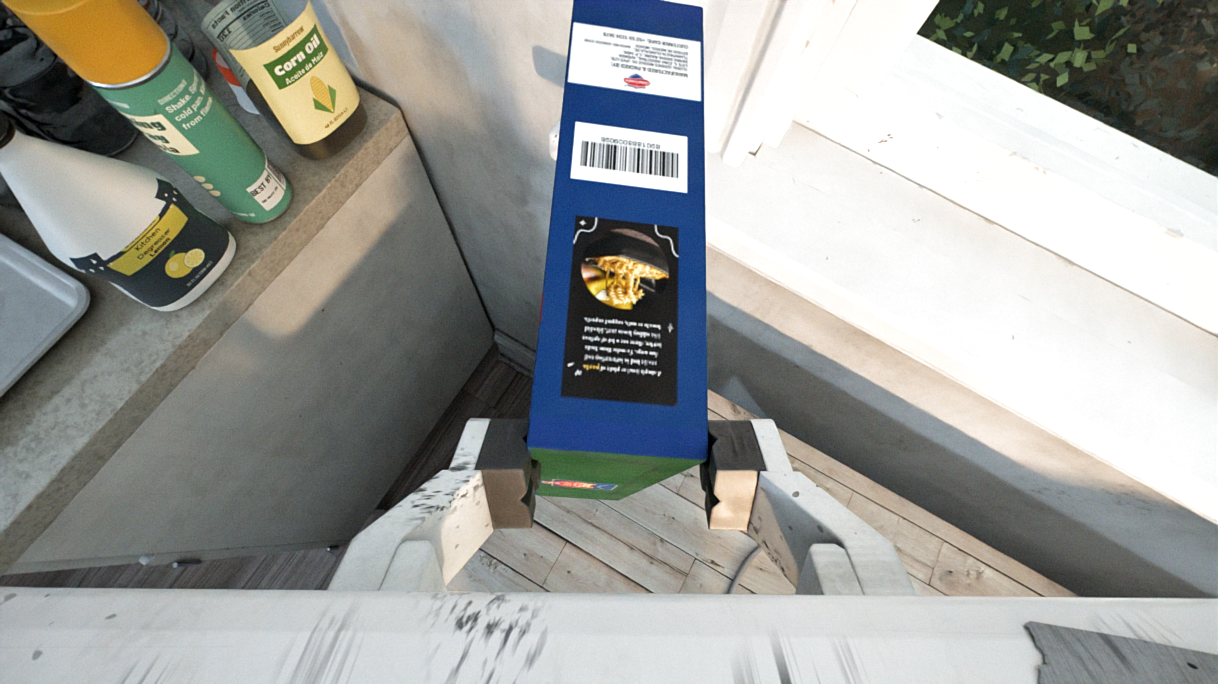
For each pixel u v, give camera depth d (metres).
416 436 1.232
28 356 0.476
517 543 0.485
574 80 0.134
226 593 0.071
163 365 0.510
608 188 0.125
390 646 0.063
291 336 0.655
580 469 0.127
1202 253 0.340
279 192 0.546
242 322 0.572
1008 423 0.526
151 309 0.522
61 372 0.497
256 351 0.614
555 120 0.501
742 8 0.297
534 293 0.955
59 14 0.333
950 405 0.554
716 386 0.866
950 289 0.378
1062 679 0.059
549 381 0.107
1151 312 0.384
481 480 0.101
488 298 1.143
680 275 0.119
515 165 0.610
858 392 0.633
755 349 0.681
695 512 0.505
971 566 0.507
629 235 0.121
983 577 0.504
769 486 0.097
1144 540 0.575
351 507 1.107
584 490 0.182
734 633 0.064
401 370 0.980
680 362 0.112
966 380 0.380
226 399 0.611
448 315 1.039
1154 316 0.383
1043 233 0.387
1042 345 0.369
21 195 0.382
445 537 0.096
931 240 0.390
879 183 0.403
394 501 1.340
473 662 0.062
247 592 0.071
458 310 1.070
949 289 0.378
